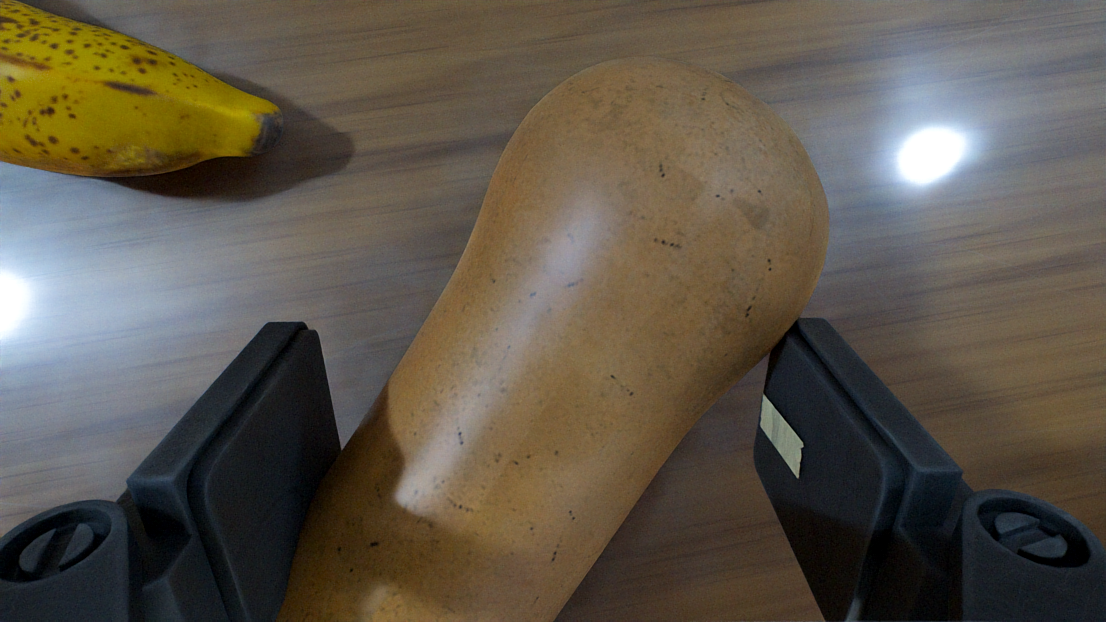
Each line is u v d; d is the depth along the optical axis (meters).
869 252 0.142
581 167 0.084
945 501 0.068
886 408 0.077
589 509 0.090
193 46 0.137
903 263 0.143
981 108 0.147
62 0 0.136
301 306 0.134
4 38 0.105
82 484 0.128
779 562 0.136
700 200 0.080
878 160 0.144
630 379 0.085
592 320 0.083
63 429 0.129
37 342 0.130
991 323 0.143
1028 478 0.140
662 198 0.080
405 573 0.084
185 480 0.067
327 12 0.139
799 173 0.088
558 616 0.132
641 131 0.082
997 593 0.055
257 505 0.080
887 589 0.072
